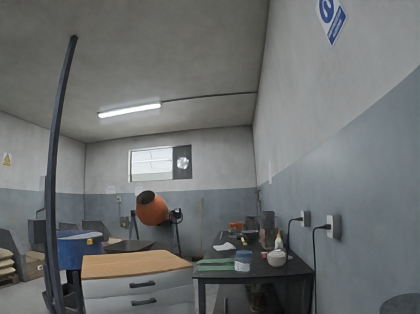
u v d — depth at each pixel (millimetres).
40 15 1257
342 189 761
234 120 4357
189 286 1414
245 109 3797
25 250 3252
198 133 4843
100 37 1777
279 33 1368
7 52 1553
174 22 1700
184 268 1416
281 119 1785
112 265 1407
